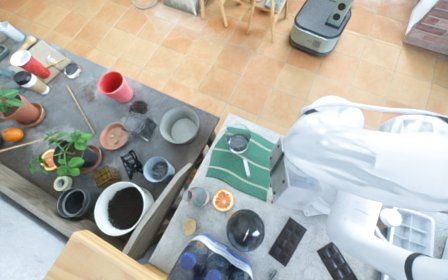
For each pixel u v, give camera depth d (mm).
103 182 672
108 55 2033
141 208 655
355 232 340
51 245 525
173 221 637
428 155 163
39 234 543
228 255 505
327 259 579
